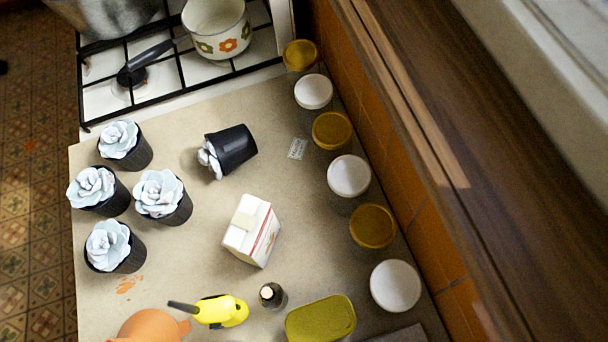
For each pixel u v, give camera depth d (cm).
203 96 88.7
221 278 67.0
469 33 48.7
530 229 37.5
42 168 187.8
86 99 92.4
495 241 37.4
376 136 63.9
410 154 44.4
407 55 48.3
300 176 73.7
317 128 64.6
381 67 47.9
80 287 69.1
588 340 33.1
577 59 34.4
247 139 71.2
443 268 52.5
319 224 69.2
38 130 198.4
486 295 36.1
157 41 97.9
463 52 47.5
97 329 65.5
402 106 45.2
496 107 43.7
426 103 45.0
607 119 31.5
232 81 89.6
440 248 51.1
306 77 69.4
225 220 71.6
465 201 39.5
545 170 39.9
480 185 40.0
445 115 44.0
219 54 85.6
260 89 83.7
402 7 51.8
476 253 37.1
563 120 35.2
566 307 34.2
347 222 68.8
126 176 78.1
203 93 89.0
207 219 72.1
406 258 64.9
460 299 49.7
